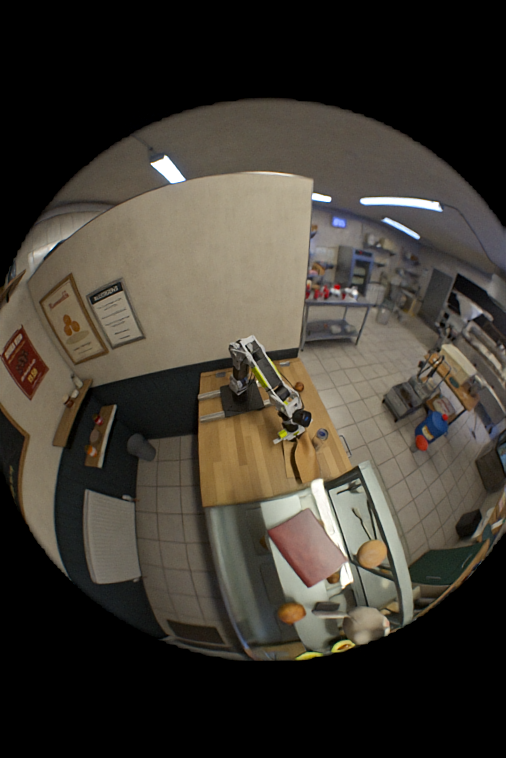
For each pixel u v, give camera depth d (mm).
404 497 1158
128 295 635
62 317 498
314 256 3652
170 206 408
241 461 754
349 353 2785
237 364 697
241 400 939
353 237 3265
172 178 727
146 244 500
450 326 2214
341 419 1912
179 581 660
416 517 958
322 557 233
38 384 416
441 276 3036
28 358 319
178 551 895
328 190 1500
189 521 1131
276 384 621
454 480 1072
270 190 454
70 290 435
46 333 477
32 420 323
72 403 672
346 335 2755
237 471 719
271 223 585
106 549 435
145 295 683
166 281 673
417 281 4124
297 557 239
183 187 356
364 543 235
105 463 966
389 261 3831
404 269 4046
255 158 711
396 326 3710
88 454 783
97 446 848
